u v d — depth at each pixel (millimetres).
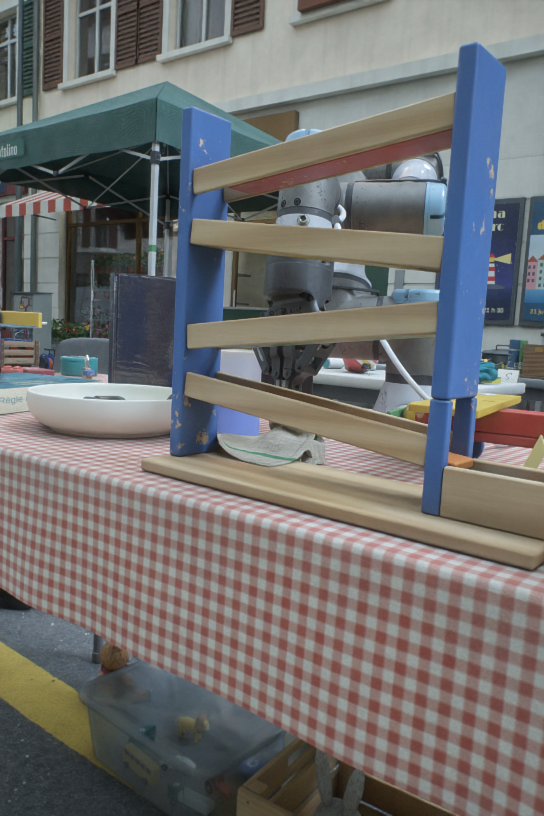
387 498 546
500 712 407
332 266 734
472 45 462
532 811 395
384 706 454
